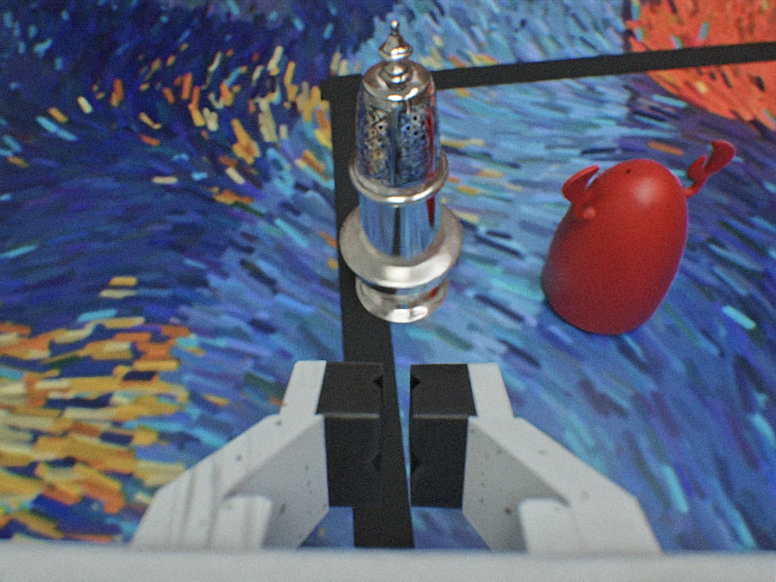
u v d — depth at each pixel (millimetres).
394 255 306
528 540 60
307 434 79
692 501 285
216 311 359
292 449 77
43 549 51
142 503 293
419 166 261
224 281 372
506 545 80
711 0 543
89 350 346
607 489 67
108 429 317
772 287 355
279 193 415
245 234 394
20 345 350
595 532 61
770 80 471
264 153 440
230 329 351
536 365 330
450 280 366
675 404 314
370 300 355
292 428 79
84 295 369
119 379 334
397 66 235
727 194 401
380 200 271
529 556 51
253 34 534
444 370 93
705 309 348
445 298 357
